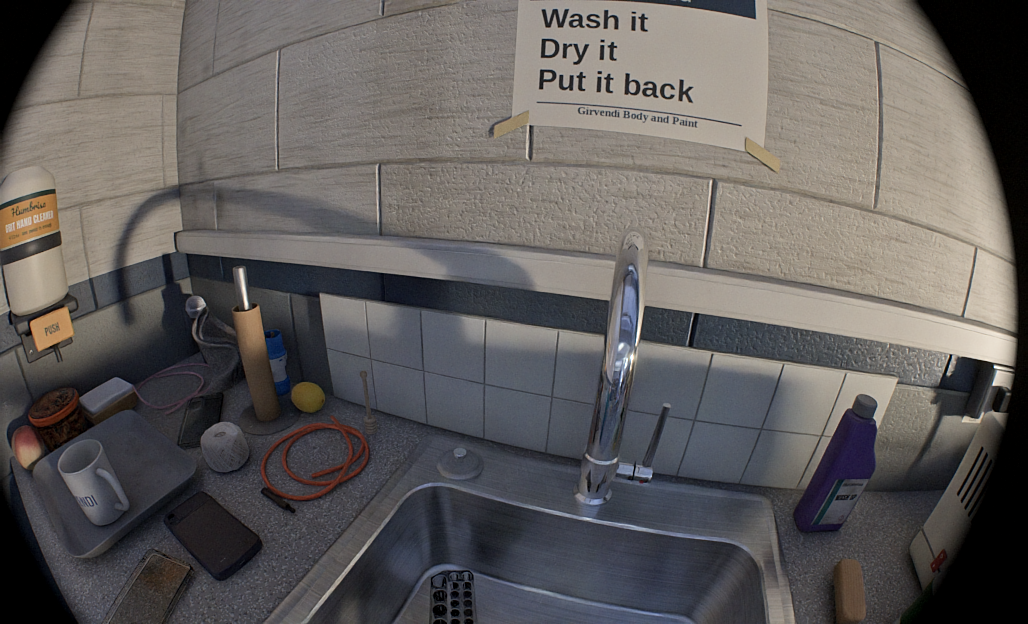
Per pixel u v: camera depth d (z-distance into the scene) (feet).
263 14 1.691
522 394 1.842
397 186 1.759
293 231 2.062
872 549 1.034
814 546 1.167
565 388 1.757
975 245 0.867
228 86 1.929
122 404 1.811
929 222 0.971
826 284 1.249
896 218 1.048
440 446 1.943
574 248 1.581
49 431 1.253
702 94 1.214
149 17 1.620
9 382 1.154
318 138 1.821
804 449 1.434
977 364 0.959
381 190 1.794
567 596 1.643
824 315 1.188
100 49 1.365
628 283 0.788
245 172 2.070
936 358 1.084
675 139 1.310
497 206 1.634
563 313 1.683
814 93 1.045
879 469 1.322
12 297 1.040
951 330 0.942
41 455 1.174
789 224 1.246
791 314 1.240
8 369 1.152
